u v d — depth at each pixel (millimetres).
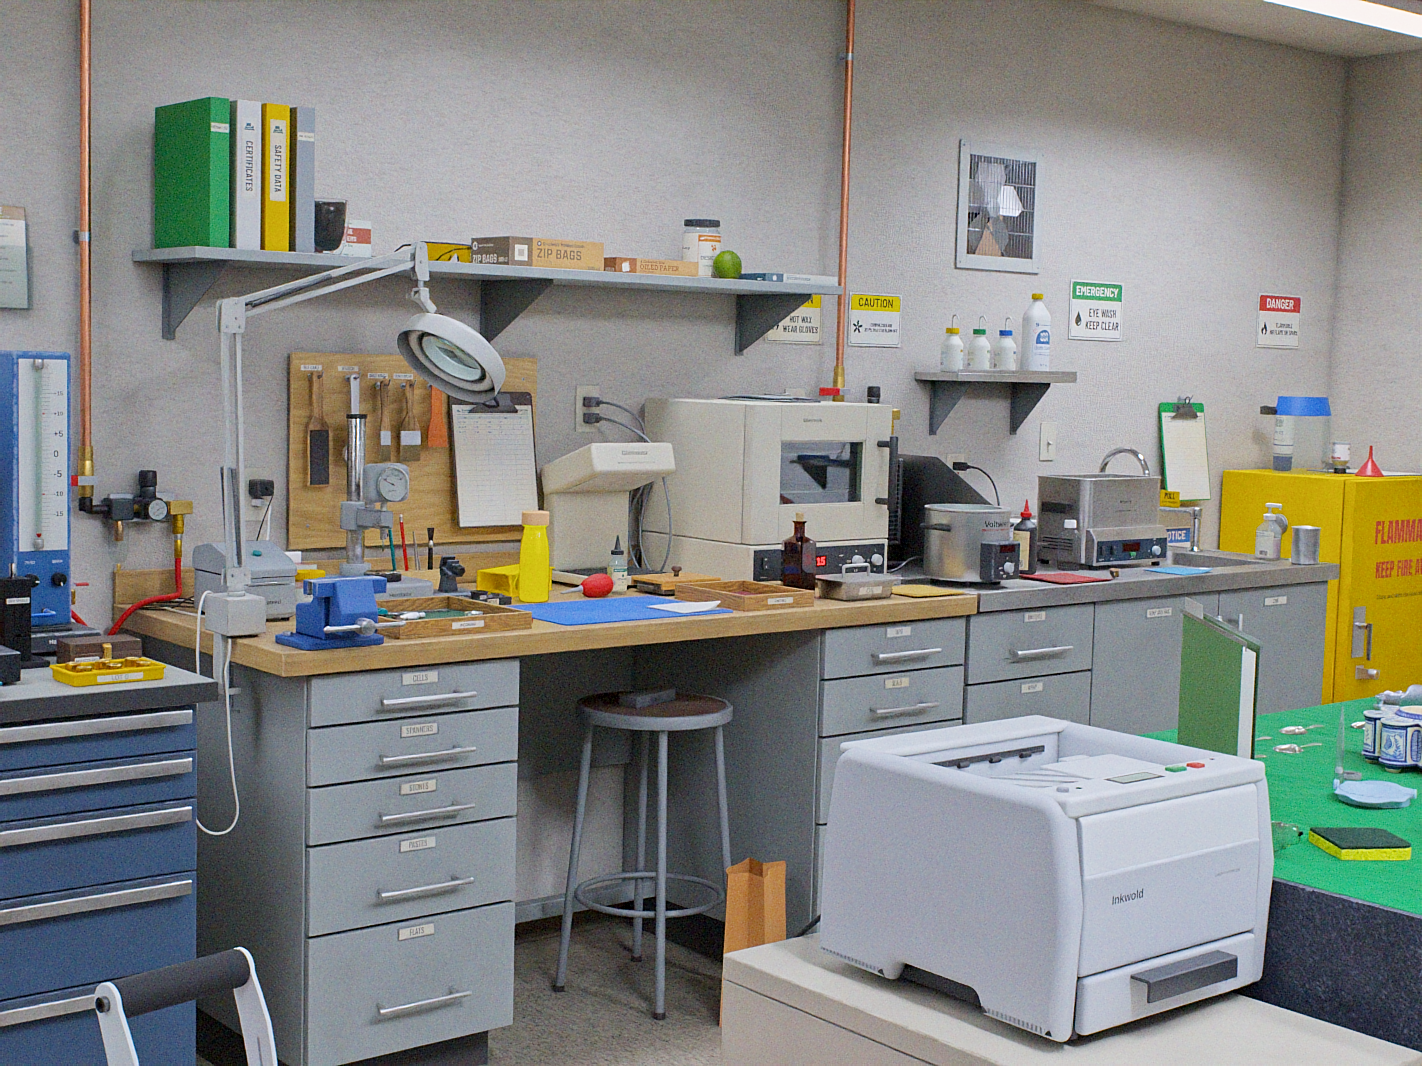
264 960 3688
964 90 5493
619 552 4396
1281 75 6439
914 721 4522
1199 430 6275
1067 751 2338
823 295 5215
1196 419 6269
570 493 4595
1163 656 5104
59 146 3872
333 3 4227
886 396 5397
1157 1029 2034
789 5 5054
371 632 3451
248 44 4109
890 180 5338
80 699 3209
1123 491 5302
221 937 3830
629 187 4775
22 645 3439
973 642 4629
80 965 3284
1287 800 2561
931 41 5394
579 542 4623
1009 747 2288
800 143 5118
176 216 3903
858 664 4391
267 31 4134
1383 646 6194
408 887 3679
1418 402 6510
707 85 4904
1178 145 6125
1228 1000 2134
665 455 4560
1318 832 2312
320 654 3484
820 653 4339
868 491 4720
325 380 4254
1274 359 6546
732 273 4695
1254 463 6523
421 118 4389
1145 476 5445
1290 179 6519
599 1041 4082
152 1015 3375
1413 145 6493
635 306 4817
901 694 4487
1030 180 5718
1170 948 2044
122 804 3308
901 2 5309
